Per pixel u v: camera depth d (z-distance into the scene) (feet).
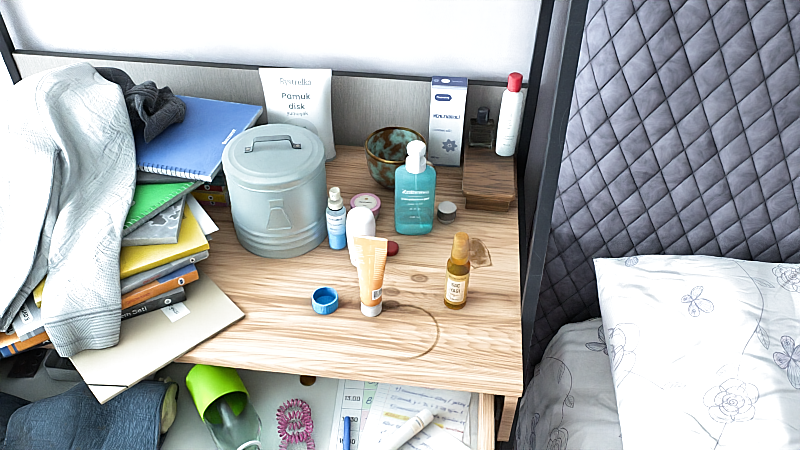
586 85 3.352
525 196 4.662
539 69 3.896
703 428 3.058
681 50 3.118
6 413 3.288
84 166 3.521
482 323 3.347
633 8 3.029
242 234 3.651
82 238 3.268
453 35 3.942
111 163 3.546
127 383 3.050
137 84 4.292
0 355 3.121
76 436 3.217
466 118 4.183
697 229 3.768
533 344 4.668
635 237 3.869
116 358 3.150
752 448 2.963
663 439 3.106
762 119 3.285
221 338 3.265
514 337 3.285
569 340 3.977
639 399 3.246
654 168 3.549
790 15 2.954
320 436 3.419
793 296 3.408
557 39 3.886
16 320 3.082
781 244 3.761
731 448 2.996
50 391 3.598
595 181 3.662
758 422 3.020
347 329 3.312
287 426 3.459
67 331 3.090
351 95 4.168
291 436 3.349
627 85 3.270
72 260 3.235
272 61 4.190
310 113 4.038
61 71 3.641
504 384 3.088
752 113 3.271
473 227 3.858
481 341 3.266
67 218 3.290
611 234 3.882
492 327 3.329
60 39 4.257
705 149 3.433
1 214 3.349
